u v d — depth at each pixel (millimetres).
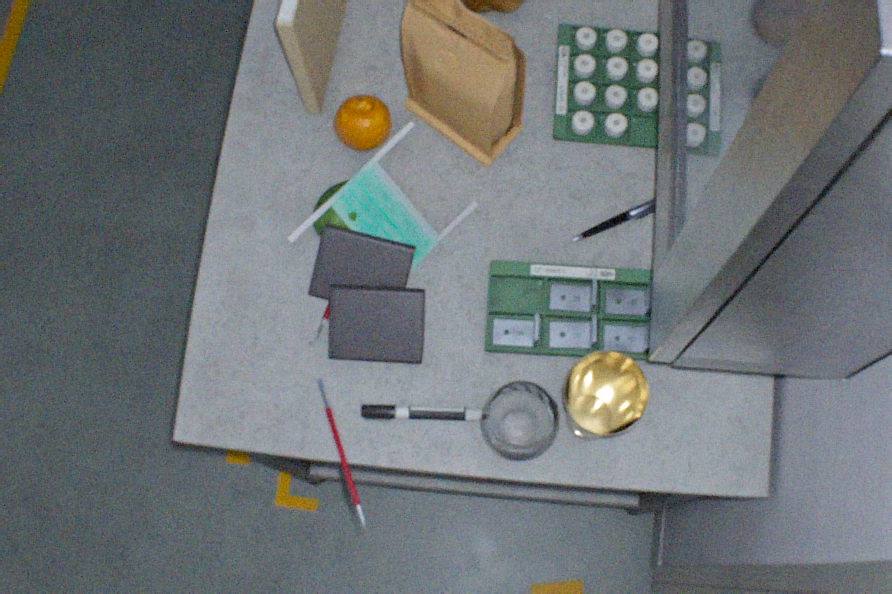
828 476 934
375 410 1126
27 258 2040
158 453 1925
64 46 2183
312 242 1198
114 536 1879
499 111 1112
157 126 2119
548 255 1190
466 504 1896
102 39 2185
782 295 677
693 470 1119
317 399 1147
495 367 1155
